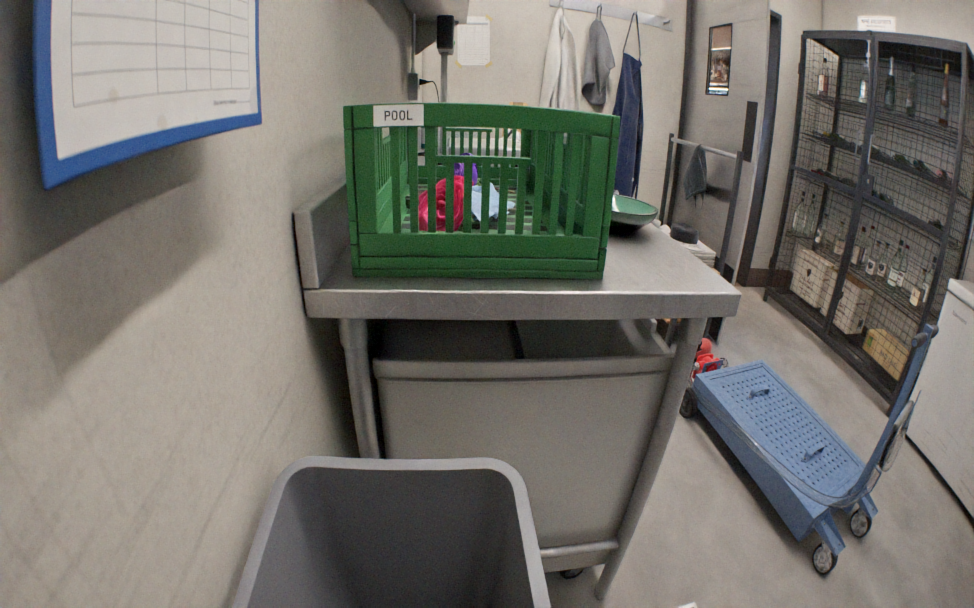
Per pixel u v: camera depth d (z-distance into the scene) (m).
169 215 0.235
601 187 0.523
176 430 0.238
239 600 0.257
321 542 0.445
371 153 0.495
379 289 0.525
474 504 0.445
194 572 0.229
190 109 0.194
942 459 0.821
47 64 0.078
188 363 0.261
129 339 0.191
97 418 0.155
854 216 1.658
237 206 0.342
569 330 1.015
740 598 0.836
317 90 0.548
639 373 0.684
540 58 2.272
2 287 0.087
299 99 0.481
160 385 0.223
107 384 0.167
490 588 0.492
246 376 0.361
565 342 1.028
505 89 2.340
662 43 2.225
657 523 1.138
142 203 0.203
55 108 0.088
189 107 0.192
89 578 0.119
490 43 2.232
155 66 0.153
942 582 0.446
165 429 0.224
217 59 0.215
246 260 0.365
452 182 0.517
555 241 0.549
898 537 0.740
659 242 0.754
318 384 0.591
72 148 0.103
